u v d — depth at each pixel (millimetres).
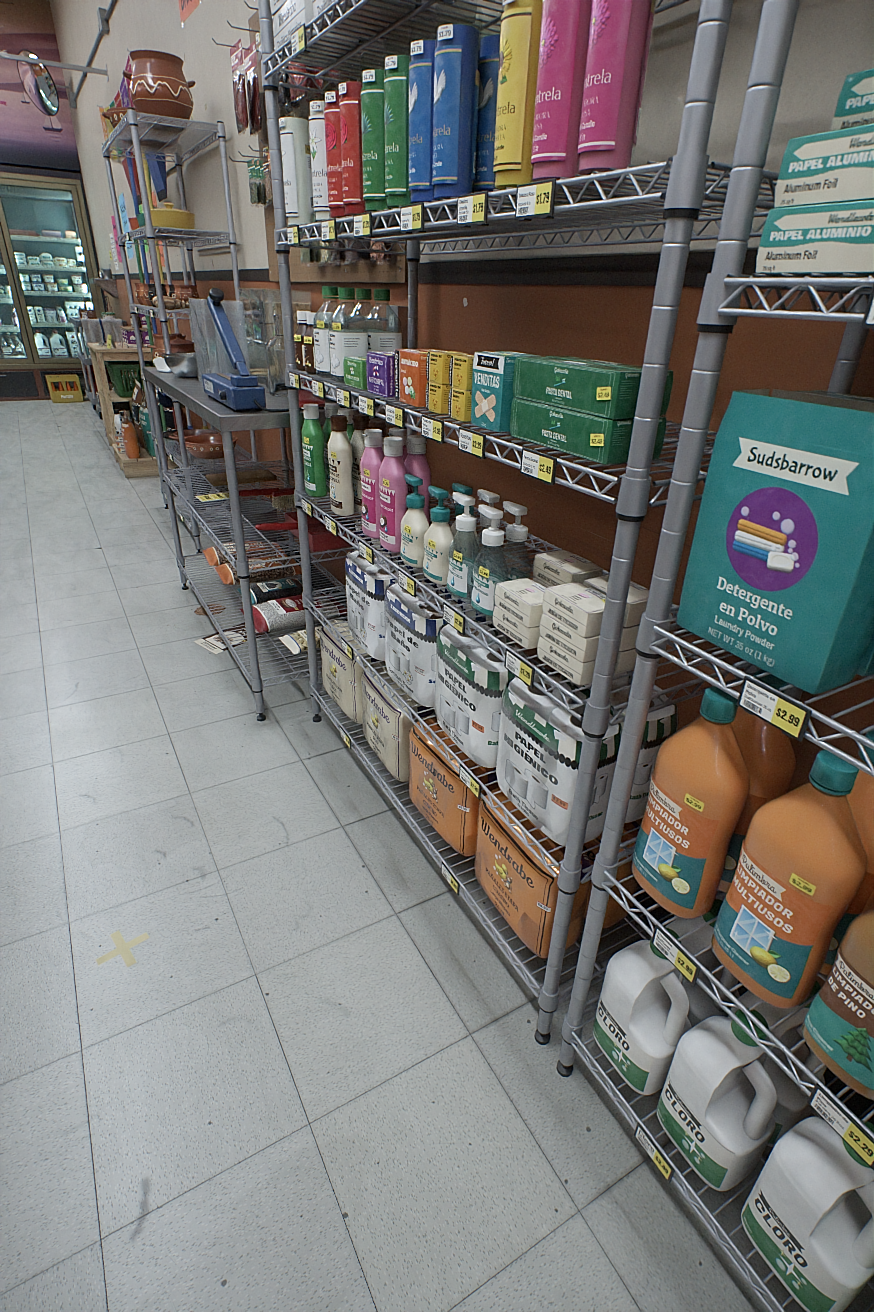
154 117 2651
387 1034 1202
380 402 1181
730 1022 860
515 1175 1015
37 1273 897
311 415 1586
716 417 1038
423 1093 1115
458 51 844
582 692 1079
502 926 1416
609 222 1095
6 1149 1023
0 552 3248
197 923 1397
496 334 1470
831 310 498
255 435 3316
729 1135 846
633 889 1228
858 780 682
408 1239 942
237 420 1641
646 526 1212
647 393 670
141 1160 1016
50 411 6777
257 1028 1203
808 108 831
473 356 970
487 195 805
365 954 1345
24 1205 962
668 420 1118
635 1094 1125
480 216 823
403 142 996
